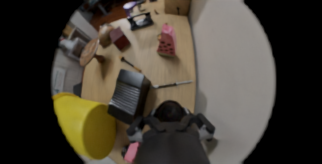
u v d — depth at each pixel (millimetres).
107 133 124
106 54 228
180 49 220
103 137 103
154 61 215
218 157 61
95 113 102
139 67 213
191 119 116
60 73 523
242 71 61
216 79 125
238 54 65
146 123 132
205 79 172
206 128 84
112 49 230
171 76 206
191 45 222
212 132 72
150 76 208
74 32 655
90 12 1550
